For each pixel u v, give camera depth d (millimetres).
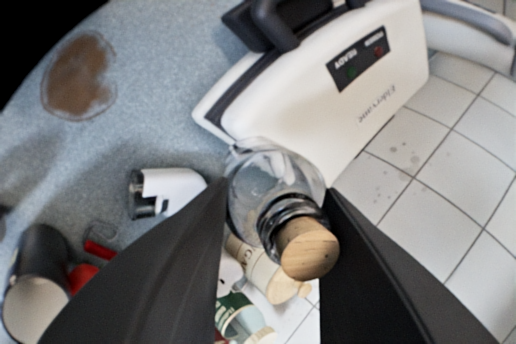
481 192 305
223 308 368
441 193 335
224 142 225
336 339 64
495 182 290
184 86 130
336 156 237
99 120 91
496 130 268
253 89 120
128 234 209
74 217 133
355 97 175
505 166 276
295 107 147
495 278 309
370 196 385
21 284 91
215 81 148
